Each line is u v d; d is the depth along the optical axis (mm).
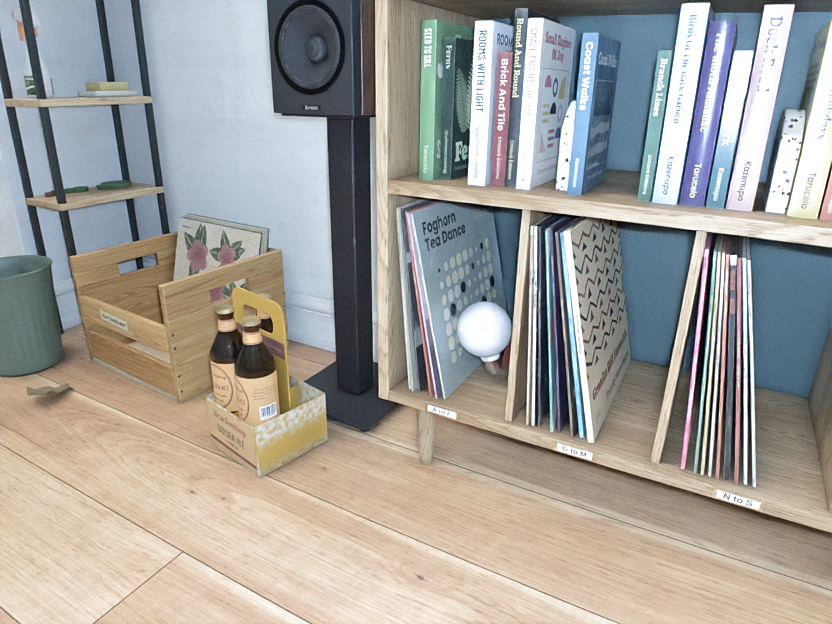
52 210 1501
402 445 1090
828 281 888
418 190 820
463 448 1083
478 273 1059
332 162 1066
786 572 801
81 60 1488
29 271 1394
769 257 920
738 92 630
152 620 719
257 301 984
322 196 1349
